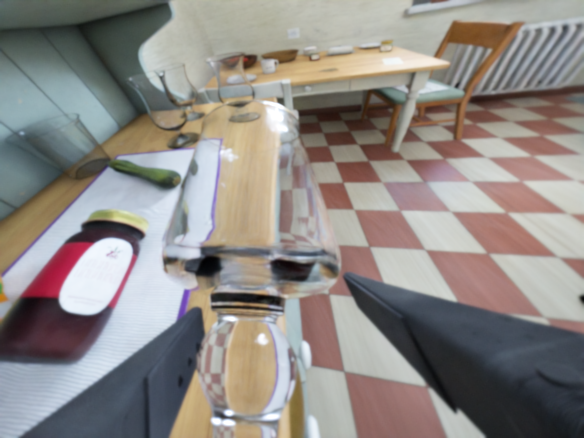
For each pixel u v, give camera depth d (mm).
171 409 55
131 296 213
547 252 763
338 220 1017
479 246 817
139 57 578
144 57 843
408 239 885
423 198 1039
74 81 513
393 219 973
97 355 177
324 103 1926
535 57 1401
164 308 198
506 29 959
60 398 159
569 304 641
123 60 589
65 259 189
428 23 1405
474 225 888
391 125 1319
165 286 215
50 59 466
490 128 1402
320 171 1332
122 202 339
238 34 1614
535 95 1619
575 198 911
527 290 685
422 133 1483
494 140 1299
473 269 758
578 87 1540
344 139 1584
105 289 182
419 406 533
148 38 538
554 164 1076
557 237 798
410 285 749
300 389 199
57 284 171
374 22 1442
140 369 54
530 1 1262
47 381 168
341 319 703
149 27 518
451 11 1345
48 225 327
